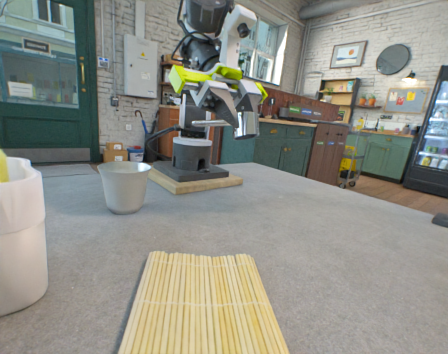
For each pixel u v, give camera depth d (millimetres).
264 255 291
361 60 4889
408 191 3830
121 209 347
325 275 265
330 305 221
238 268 246
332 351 176
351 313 214
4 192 152
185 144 525
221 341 167
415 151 3856
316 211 459
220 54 365
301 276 258
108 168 370
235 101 399
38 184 172
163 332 167
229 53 357
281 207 460
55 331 168
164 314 183
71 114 3167
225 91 344
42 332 166
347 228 396
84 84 3172
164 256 249
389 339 191
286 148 2346
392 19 4454
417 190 3969
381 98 4705
